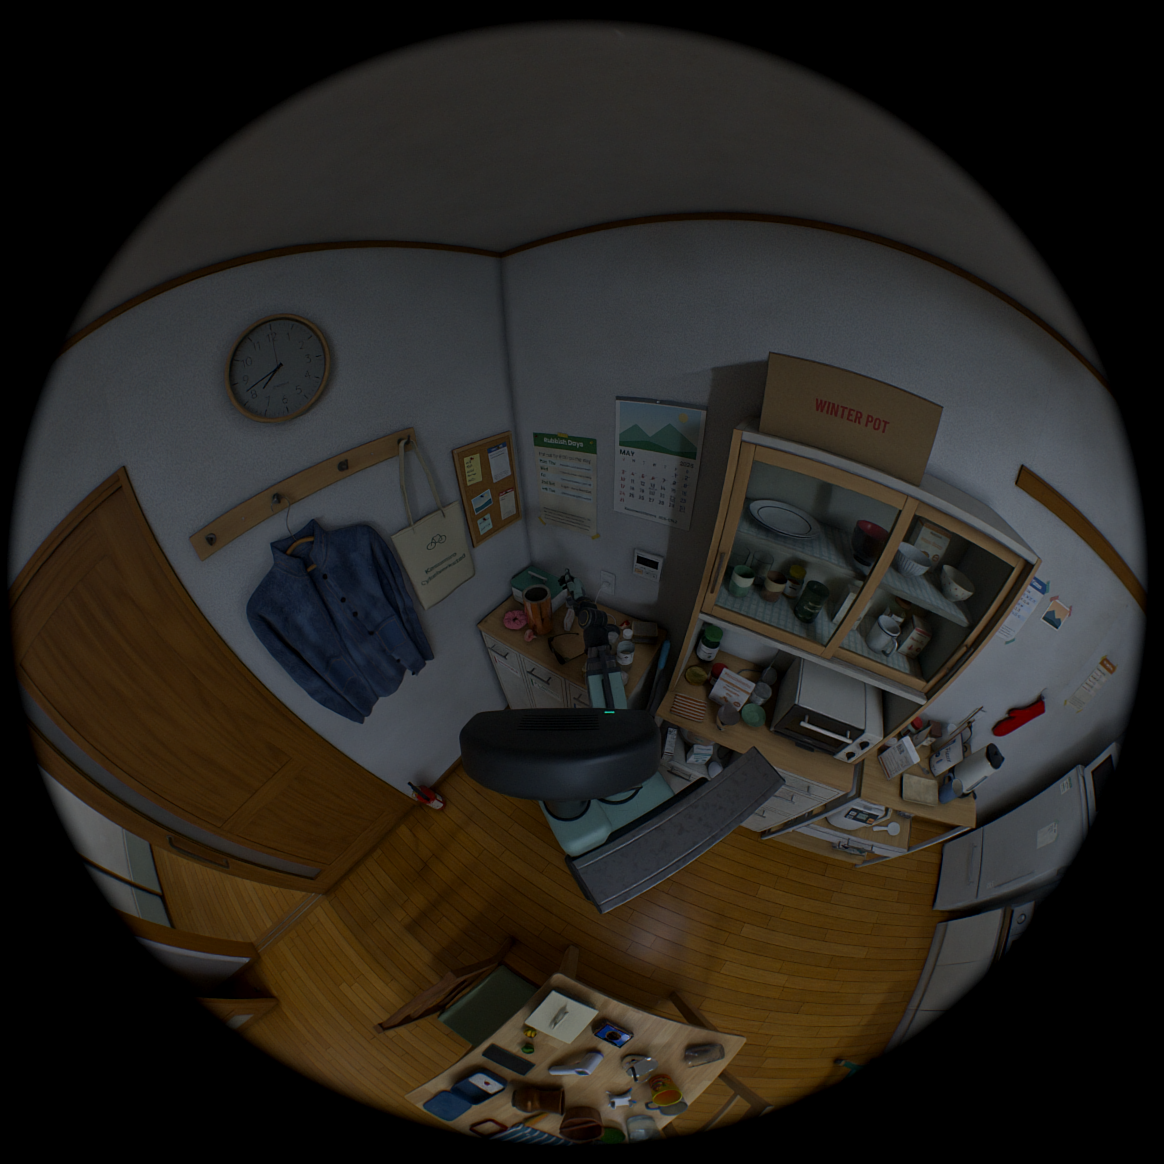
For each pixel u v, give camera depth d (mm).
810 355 551
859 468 432
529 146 206
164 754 326
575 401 1021
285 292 353
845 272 356
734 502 635
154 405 211
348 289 482
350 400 659
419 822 1364
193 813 370
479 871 1181
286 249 274
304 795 818
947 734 631
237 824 525
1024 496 282
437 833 1327
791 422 490
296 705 761
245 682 603
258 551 578
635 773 269
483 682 1657
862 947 477
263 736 666
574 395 1008
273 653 623
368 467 791
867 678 617
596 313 785
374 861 1126
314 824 858
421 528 971
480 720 332
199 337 234
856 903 723
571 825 363
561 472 1236
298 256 315
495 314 903
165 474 298
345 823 1015
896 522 433
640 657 1273
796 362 419
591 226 584
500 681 1719
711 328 653
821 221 290
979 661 540
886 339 398
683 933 883
